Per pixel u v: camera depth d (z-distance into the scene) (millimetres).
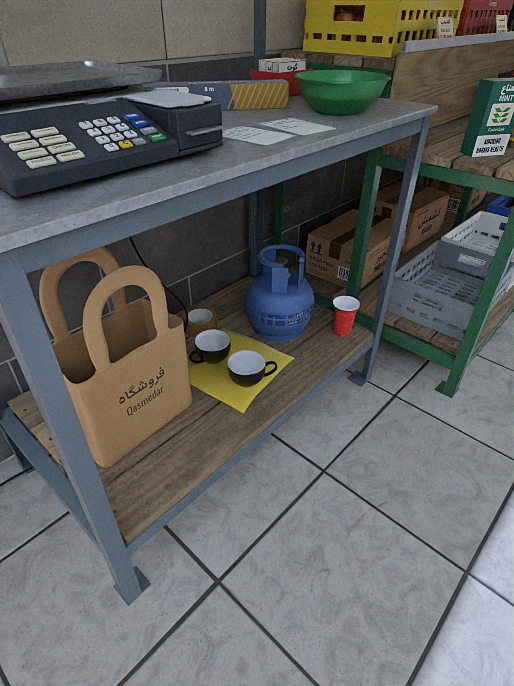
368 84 830
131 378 897
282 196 1547
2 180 485
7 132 518
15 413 1105
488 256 1622
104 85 612
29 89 545
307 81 854
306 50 1315
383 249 1665
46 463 994
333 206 1944
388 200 1886
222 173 598
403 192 1130
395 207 1845
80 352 951
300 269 1215
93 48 948
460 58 1324
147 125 605
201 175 577
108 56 977
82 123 563
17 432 1065
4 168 476
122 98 638
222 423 1062
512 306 1621
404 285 1472
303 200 1757
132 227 541
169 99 615
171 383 1009
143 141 572
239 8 1170
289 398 1130
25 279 467
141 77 644
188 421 1066
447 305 1399
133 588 922
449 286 1694
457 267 1721
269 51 1309
